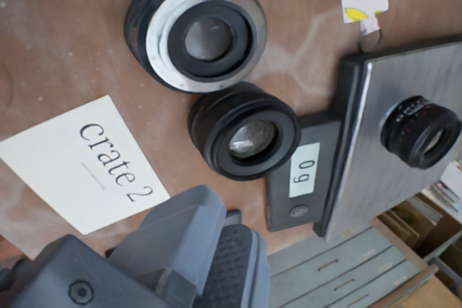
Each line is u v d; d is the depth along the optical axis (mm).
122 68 171
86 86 168
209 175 263
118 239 267
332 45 225
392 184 369
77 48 152
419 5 234
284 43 207
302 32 206
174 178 247
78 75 162
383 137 254
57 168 193
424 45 248
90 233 247
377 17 224
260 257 104
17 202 195
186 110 210
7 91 147
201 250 81
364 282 1310
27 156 177
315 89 249
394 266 1465
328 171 294
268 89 228
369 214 400
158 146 220
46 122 169
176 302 63
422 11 240
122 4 147
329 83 251
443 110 217
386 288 1265
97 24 148
